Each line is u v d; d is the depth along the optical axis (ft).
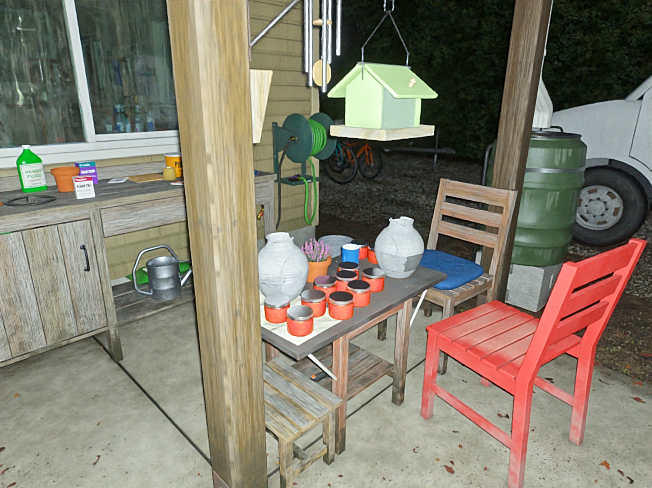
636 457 5.536
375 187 21.548
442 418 6.175
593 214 13.009
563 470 5.335
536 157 8.350
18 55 23.060
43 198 6.676
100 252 6.781
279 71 10.737
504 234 7.307
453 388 6.808
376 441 5.756
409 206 17.876
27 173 6.958
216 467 4.712
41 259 6.209
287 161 11.573
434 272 6.374
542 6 7.128
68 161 7.807
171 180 8.088
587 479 5.213
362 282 5.432
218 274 3.752
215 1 3.160
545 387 6.003
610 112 12.143
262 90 3.634
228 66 3.353
